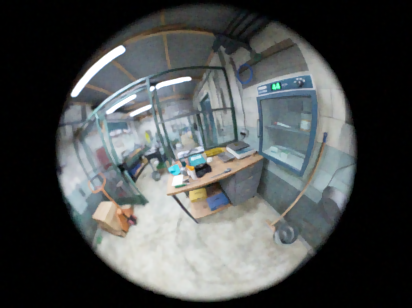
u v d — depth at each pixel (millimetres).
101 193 859
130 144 3062
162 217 1064
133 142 3366
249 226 729
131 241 443
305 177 353
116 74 507
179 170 849
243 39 240
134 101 2302
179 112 4300
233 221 881
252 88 667
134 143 3399
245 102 882
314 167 267
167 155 1120
